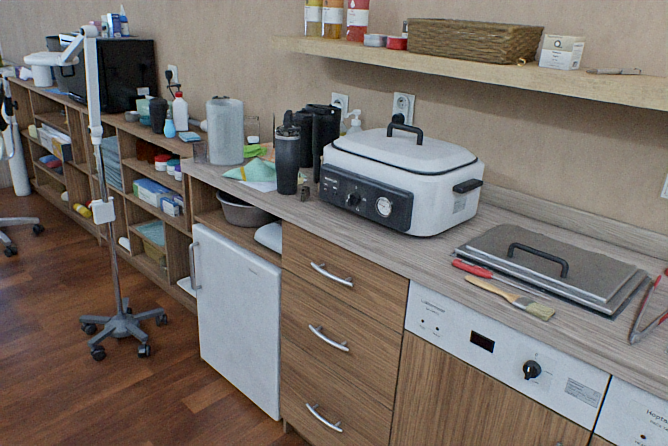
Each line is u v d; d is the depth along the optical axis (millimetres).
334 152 1375
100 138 1886
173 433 1772
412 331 1222
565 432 1004
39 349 2140
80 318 2201
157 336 2258
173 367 2079
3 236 2832
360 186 1300
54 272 2709
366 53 1442
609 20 1200
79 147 2937
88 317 2211
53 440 1720
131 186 2575
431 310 1163
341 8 1599
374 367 1351
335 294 1386
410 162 1241
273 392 1759
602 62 1232
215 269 1821
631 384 890
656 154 1203
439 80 1552
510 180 1474
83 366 2058
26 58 1930
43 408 1847
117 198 2750
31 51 3950
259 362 1773
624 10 1174
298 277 1484
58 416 1816
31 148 3468
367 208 1303
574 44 1152
